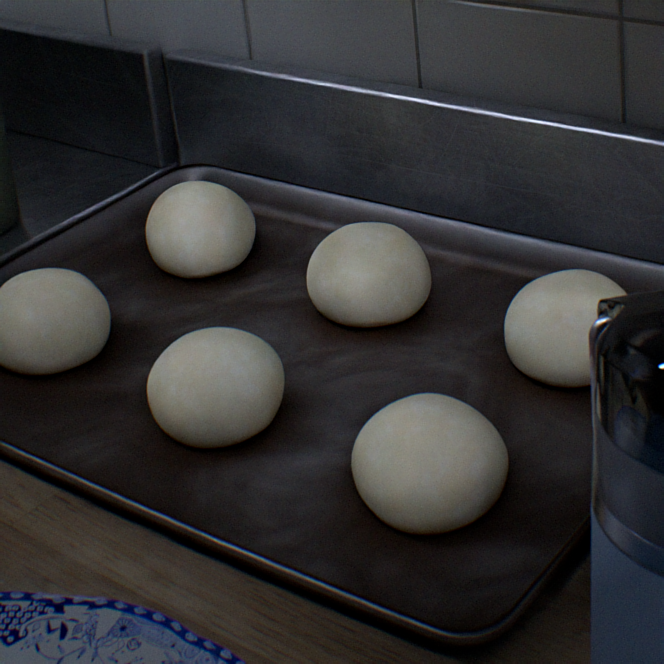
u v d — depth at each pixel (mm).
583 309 721
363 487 629
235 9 1002
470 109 872
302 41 972
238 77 989
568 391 732
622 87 824
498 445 633
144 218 980
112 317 857
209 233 879
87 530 656
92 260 934
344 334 813
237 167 1023
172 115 1085
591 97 840
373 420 643
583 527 588
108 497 646
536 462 675
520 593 584
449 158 894
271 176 1003
